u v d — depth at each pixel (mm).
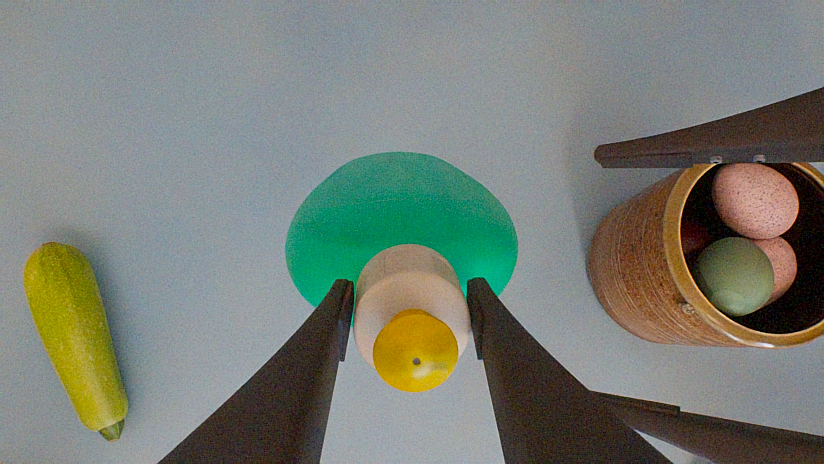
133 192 574
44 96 591
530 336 101
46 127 584
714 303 408
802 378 566
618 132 614
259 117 598
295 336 101
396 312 117
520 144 606
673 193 417
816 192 434
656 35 643
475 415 543
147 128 589
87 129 586
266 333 550
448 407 543
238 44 615
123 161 580
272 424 75
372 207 165
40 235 560
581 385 84
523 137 607
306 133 596
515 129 609
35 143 580
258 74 608
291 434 74
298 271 154
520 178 597
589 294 574
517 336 101
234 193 579
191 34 615
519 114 613
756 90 634
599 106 620
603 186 600
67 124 586
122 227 565
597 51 635
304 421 78
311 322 107
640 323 502
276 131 595
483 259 145
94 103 592
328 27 624
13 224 561
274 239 570
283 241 570
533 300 570
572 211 592
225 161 585
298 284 156
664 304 437
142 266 558
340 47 620
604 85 626
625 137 613
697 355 566
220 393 536
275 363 91
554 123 613
